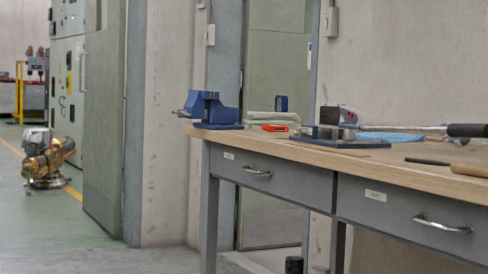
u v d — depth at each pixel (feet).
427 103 7.475
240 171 6.874
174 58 13.331
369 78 8.401
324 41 9.294
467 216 4.115
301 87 13.632
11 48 51.026
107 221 14.381
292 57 13.459
